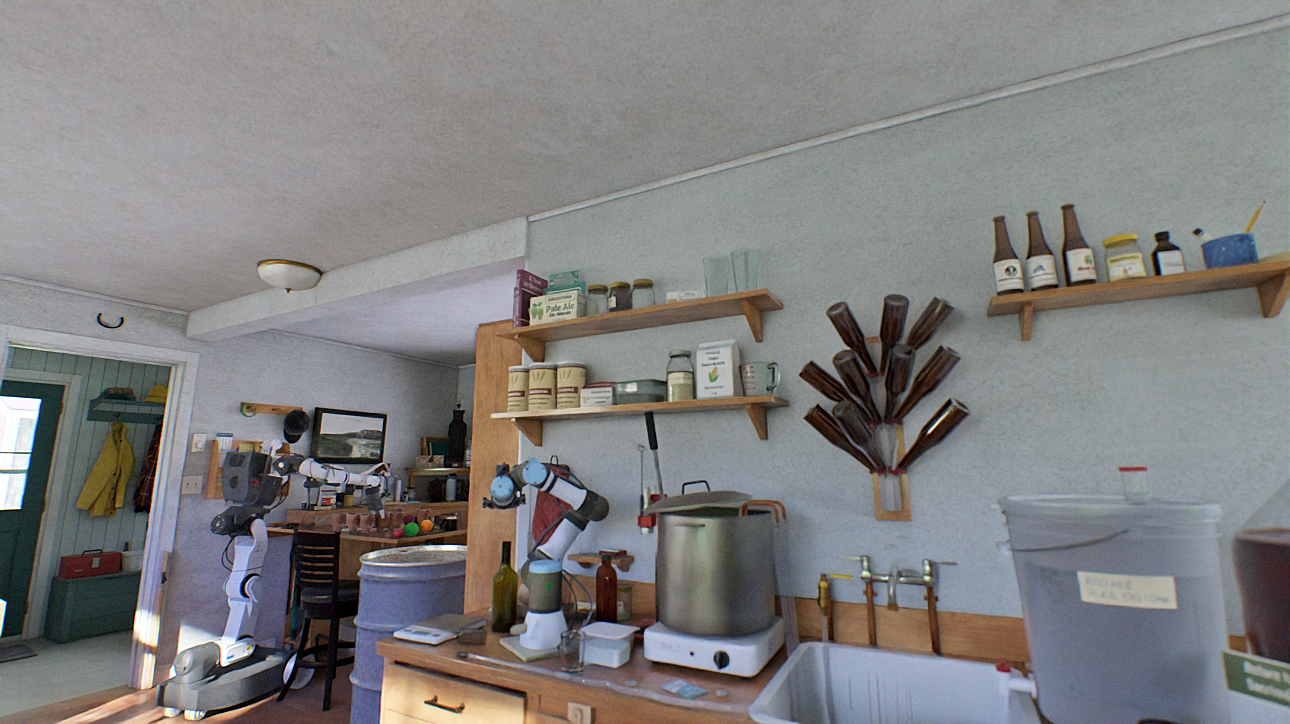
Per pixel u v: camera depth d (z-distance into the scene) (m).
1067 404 1.350
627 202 2.100
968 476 1.426
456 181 2.024
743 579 1.292
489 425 2.432
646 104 1.600
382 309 3.671
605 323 1.890
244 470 3.249
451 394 5.646
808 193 1.763
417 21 1.285
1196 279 1.161
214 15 1.249
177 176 1.950
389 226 2.397
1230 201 1.261
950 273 1.527
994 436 1.413
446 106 1.597
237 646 3.106
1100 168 1.397
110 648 3.958
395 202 2.179
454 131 1.719
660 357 1.920
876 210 1.652
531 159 1.885
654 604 1.765
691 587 1.297
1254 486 1.164
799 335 1.701
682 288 1.924
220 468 3.681
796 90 1.543
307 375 4.351
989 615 1.348
